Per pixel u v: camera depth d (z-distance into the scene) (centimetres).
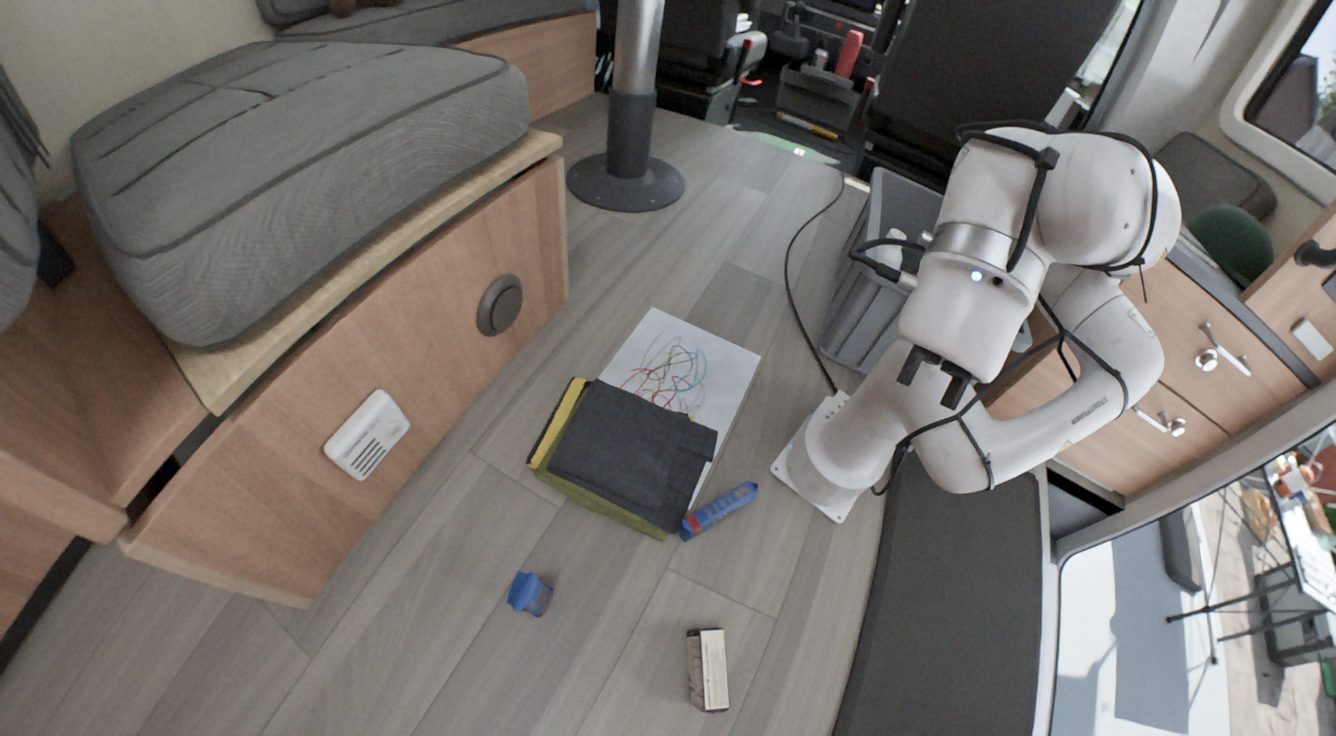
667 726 37.2
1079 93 332.1
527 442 56.3
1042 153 16.1
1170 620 111.0
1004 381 62.1
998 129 20.0
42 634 20.6
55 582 24.9
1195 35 44.3
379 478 44.6
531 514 50.4
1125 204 13.6
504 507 50.4
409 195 34.7
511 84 39.8
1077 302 30.6
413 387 45.1
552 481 51.0
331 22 61.2
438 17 71.5
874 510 55.8
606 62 167.3
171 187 21.3
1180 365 39.6
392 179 31.9
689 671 40.7
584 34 116.5
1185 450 45.7
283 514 31.7
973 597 47.6
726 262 85.1
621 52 73.1
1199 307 33.8
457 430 55.8
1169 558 129.4
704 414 62.6
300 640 35.2
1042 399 57.6
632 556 48.9
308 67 38.6
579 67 123.8
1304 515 74.8
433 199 39.1
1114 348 27.1
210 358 24.3
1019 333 51.2
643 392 63.7
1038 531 54.4
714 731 37.3
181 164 23.1
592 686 39.1
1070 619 117.4
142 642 27.5
